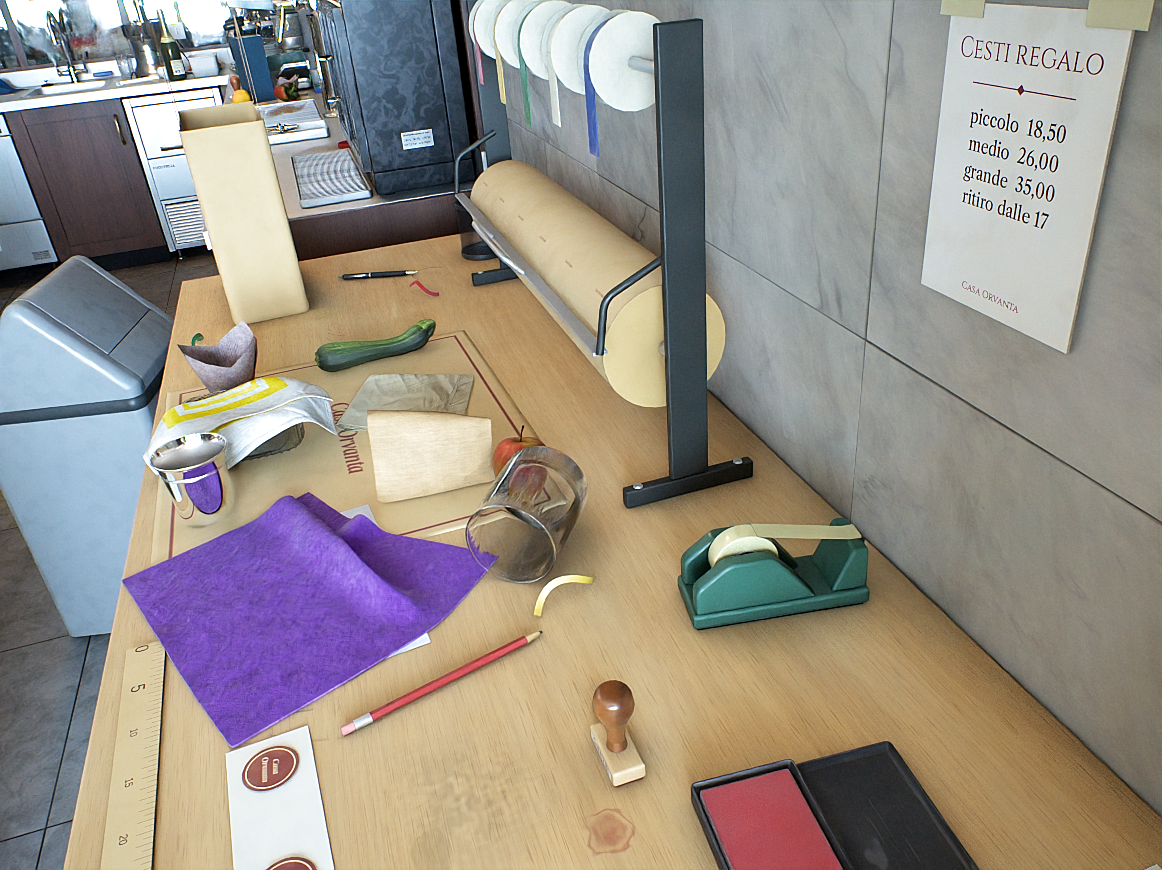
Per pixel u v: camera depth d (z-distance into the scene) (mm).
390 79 1958
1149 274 486
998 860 540
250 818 608
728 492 907
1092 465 554
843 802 580
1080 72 492
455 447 917
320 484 983
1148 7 446
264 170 1341
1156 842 542
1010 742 614
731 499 895
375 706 690
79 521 2009
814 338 842
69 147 4459
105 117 4450
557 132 1497
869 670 682
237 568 856
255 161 1332
